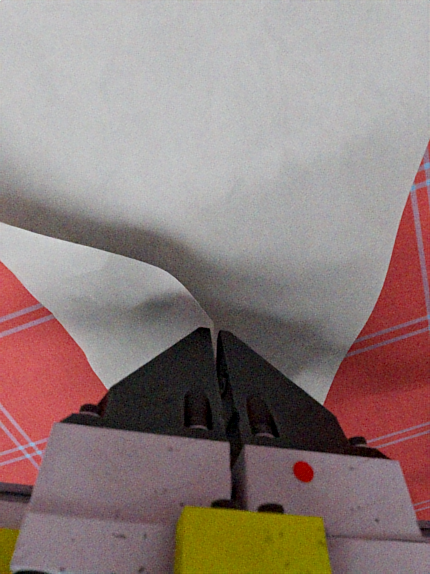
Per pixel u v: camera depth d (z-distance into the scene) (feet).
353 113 0.561
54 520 0.277
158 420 0.365
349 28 0.516
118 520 0.286
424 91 0.559
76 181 0.586
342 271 0.641
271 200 0.592
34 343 0.713
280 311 0.690
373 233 0.629
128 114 0.545
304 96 0.545
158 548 0.279
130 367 0.661
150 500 0.303
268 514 0.278
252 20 0.503
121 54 0.515
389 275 0.694
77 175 0.582
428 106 0.569
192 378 0.436
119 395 0.385
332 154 0.580
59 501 0.289
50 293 0.561
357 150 0.583
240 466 0.354
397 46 0.531
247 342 0.730
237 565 0.252
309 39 0.517
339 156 0.582
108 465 0.315
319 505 0.328
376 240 0.633
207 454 0.339
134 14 0.496
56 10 0.491
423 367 0.792
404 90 0.557
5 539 0.289
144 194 0.592
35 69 0.519
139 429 0.350
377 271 0.647
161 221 0.610
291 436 0.382
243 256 0.631
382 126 0.574
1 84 0.523
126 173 0.580
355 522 0.324
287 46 0.518
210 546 0.256
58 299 0.570
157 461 0.325
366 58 0.534
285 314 0.693
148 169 0.576
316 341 0.731
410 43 0.531
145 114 0.545
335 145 0.576
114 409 0.366
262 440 0.369
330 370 0.774
